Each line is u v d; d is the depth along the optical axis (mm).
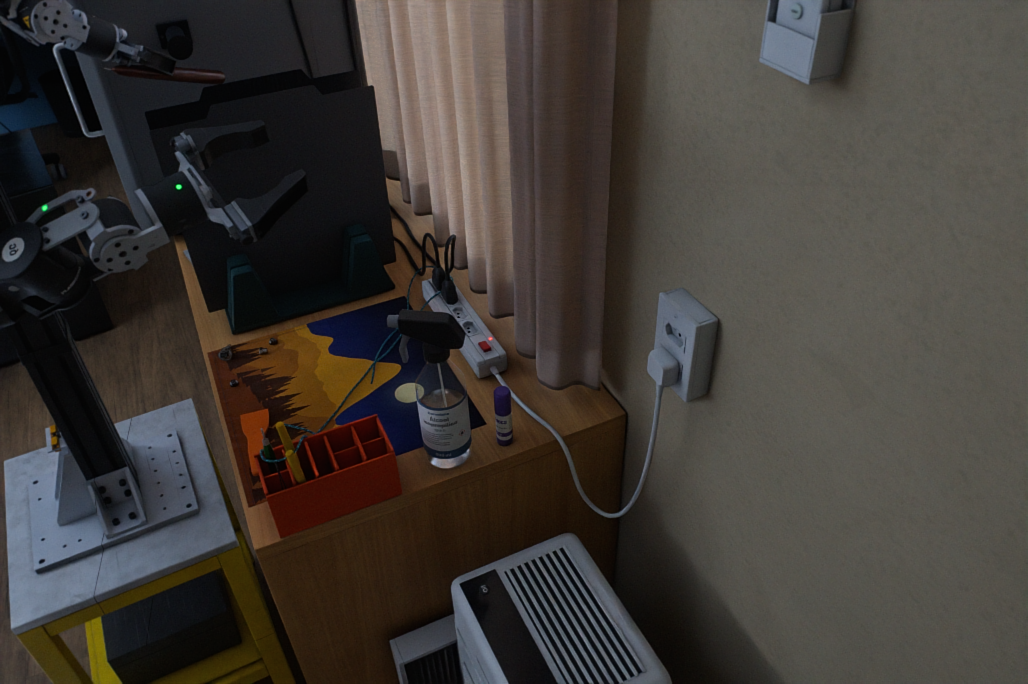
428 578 1225
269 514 1076
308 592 1122
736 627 1092
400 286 1493
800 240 748
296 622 1148
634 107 944
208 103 1287
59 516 1197
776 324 819
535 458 1175
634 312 1098
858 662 856
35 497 1253
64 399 1099
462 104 1180
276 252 1410
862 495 772
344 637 1217
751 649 1071
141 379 2221
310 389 1272
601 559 1412
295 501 1017
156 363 2275
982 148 548
